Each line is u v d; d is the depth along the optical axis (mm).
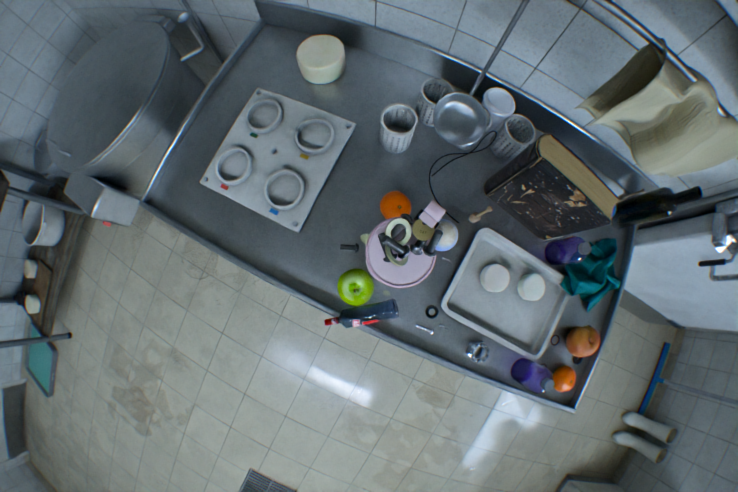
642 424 1200
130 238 1512
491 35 522
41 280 1232
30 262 1206
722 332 955
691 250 574
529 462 1322
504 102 607
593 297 624
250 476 1332
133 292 1470
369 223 680
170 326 1446
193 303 1463
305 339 1439
